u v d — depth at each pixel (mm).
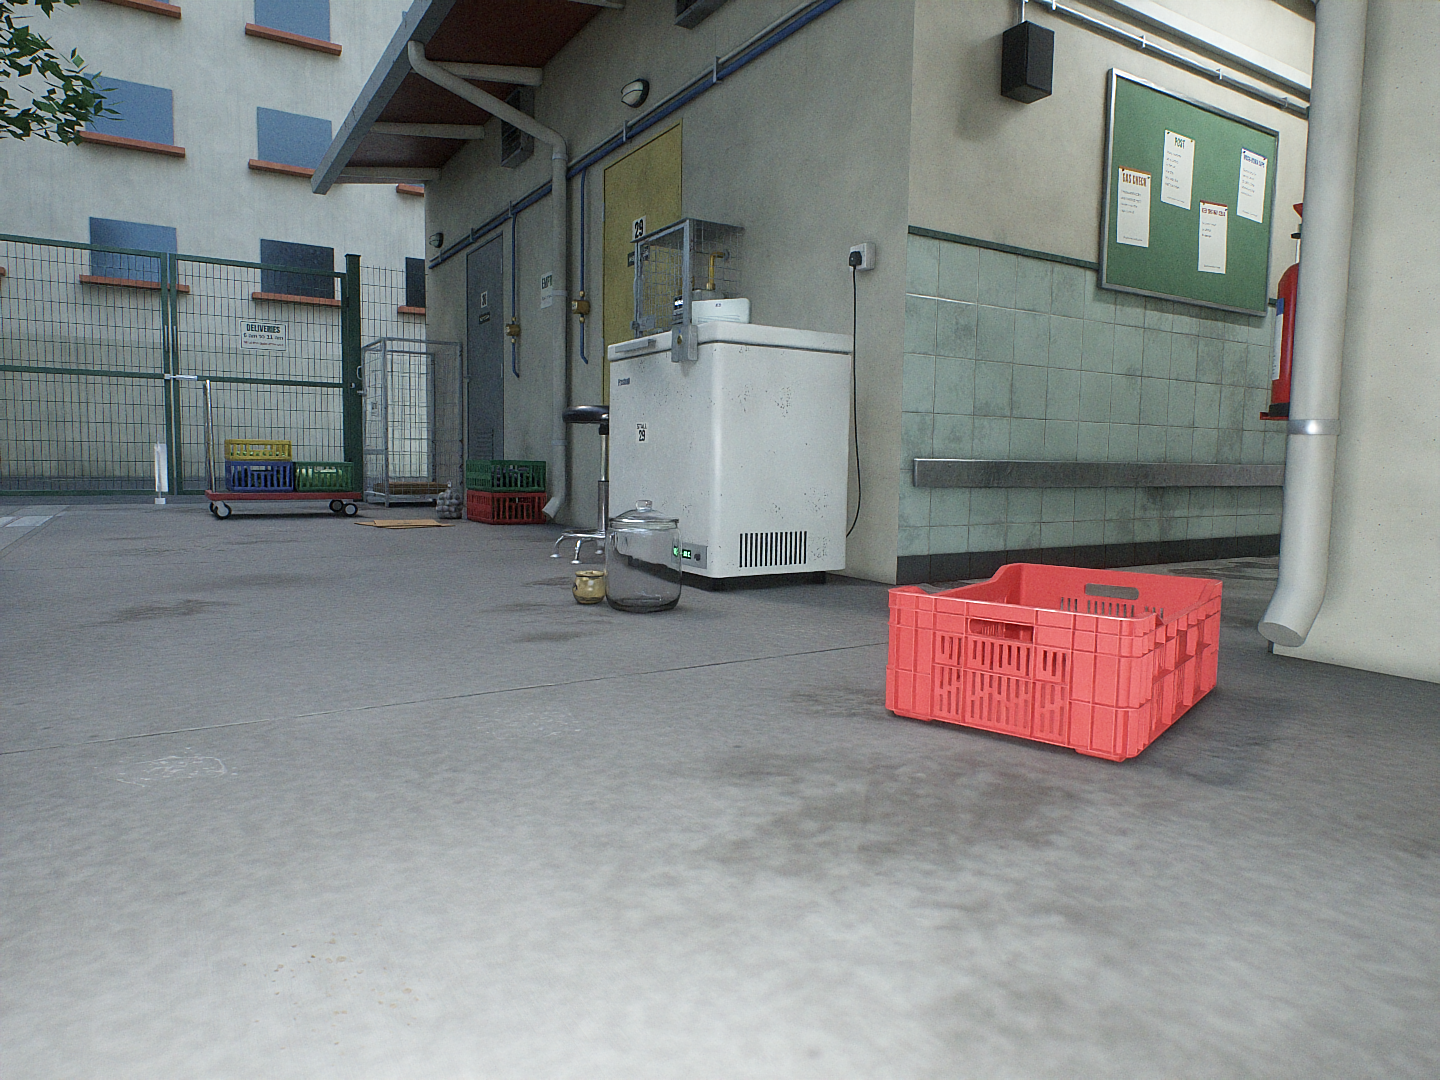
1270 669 1920
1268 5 4070
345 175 7451
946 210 3137
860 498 3250
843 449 3106
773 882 918
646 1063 640
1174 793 1184
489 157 6710
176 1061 635
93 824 1034
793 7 3544
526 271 6126
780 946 797
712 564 2878
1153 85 3648
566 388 5530
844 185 3317
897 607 1496
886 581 3189
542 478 5723
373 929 815
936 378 3173
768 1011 703
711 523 2871
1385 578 1892
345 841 999
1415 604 1849
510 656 1934
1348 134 1853
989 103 3205
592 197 5188
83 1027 671
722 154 4010
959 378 3232
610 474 3490
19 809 1074
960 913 860
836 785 1195
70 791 1133
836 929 828
